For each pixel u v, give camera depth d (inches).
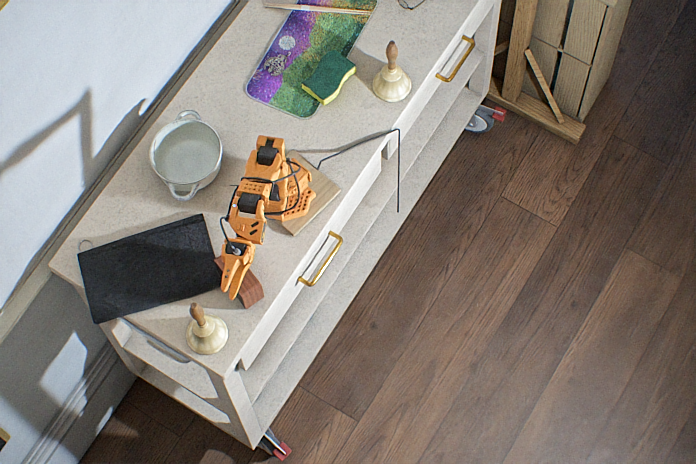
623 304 126.02
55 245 94.57
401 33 99.93
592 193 131.52
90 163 94.06
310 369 124.31
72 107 87.03
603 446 119.76
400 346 125.02
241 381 98.63
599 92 136.29
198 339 87.91
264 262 91.78
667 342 124.07
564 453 119.64
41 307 98.61
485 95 129.86
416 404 122.37
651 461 118.89
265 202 81.11
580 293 126.72
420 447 120.49
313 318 118.88
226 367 88.41
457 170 133.23
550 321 125.55
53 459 114.30
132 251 91.90
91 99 89.04
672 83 137.04
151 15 90.89
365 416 122.04
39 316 99.08
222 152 95.84
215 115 97.27
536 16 122.13
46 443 111.89
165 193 94.51
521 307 126.32
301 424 121.91
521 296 126.83
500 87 135.88
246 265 80.34
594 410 121.37
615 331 124.81
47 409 109.99
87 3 81.58
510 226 130.21
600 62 124.12
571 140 133.58
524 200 131.44
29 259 92.57
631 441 119.85
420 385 123.19
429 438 120.84
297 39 99.94
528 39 124.13
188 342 89.06
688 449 119.22
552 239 129.41
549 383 122.76
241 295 87.73
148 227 93.34
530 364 123.69
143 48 92.45
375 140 95.80
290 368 116.82
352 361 124.52
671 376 122.52
